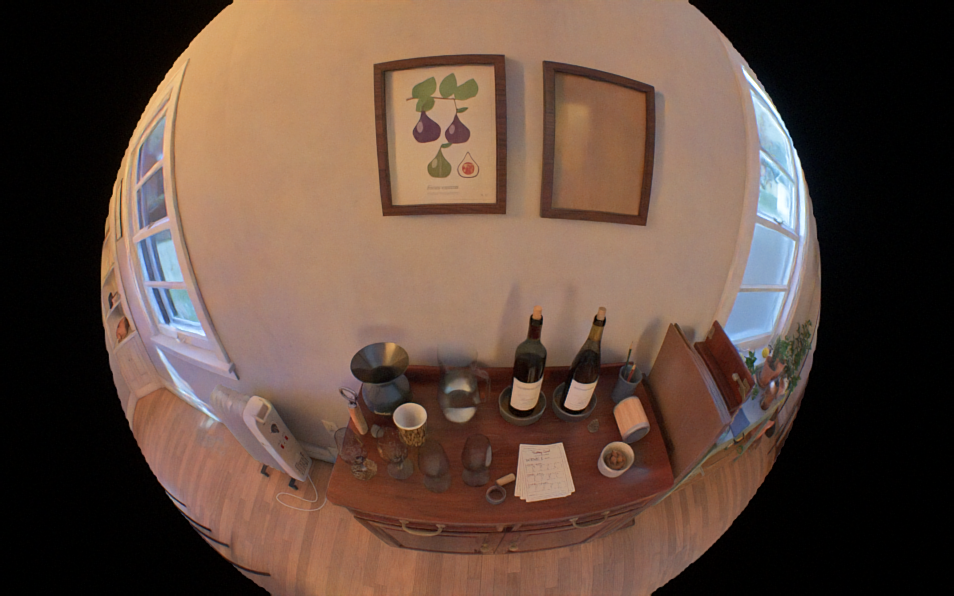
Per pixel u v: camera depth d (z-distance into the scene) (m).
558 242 0.719
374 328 0.879
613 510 0.569
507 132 0.601
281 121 0.588
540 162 0.628
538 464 0.631
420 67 0.524
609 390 0.812
